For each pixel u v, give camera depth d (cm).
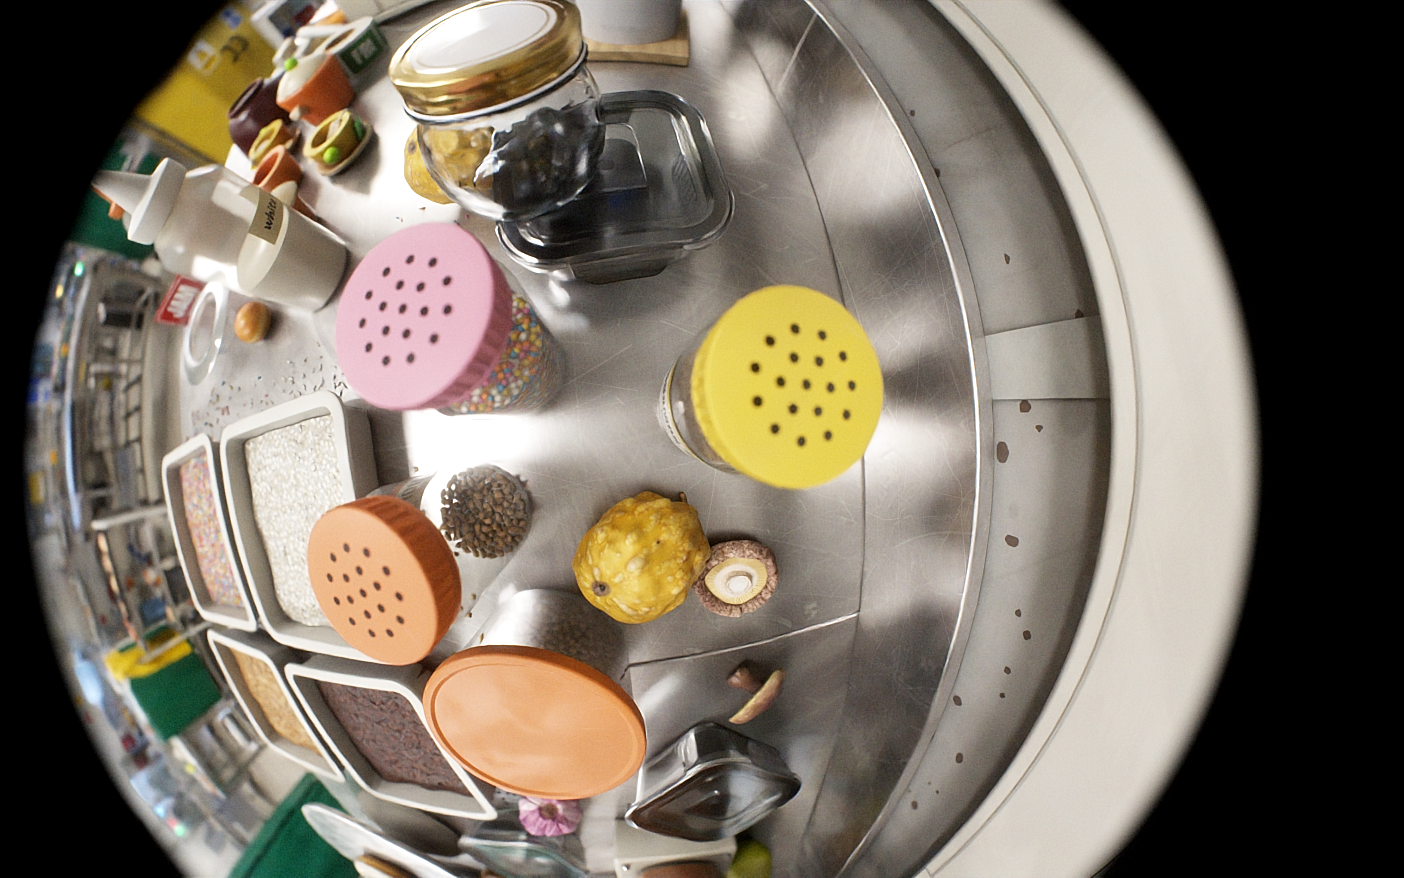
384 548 8.8
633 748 14.0
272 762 121.7
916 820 12.3
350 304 8.1
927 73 6.7
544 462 20.7
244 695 17.9
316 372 19.0
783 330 9.0
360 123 14.7
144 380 82.8
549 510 21.0
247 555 16.1
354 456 17.3
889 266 15.2
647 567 15.3
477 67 5.1
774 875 29.5
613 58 17.0
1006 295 9.4
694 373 10.7
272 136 11.9
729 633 22.6
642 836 22.2
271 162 12.9
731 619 22.5
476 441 20.3
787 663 23.3
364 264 8.0
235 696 105.4
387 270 8.1
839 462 9.5
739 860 22.6
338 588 8.9
